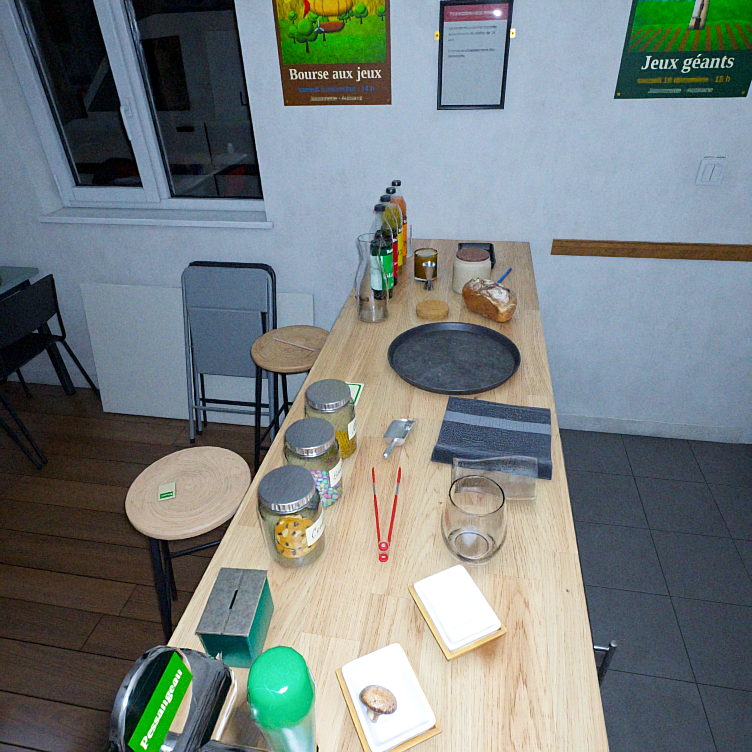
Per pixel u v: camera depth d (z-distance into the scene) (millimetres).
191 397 2584
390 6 1812
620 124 1883
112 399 2831
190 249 2467
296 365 1934
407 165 2089
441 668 749
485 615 771
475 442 1132
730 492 2260
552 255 2182
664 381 2407
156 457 2560
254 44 1950
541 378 1341
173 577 1826
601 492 2283
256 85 2026
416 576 874
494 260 1923
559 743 667
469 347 1470
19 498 2362
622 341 2336
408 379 1312
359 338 1539
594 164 1969
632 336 2315
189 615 829
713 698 1587
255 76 2009
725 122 1824
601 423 2584
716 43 1710
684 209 1998
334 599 844
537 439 1131
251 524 977
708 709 1562
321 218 2271
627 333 2311
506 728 683
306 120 2064
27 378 3126
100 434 2720
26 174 2405
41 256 2638
